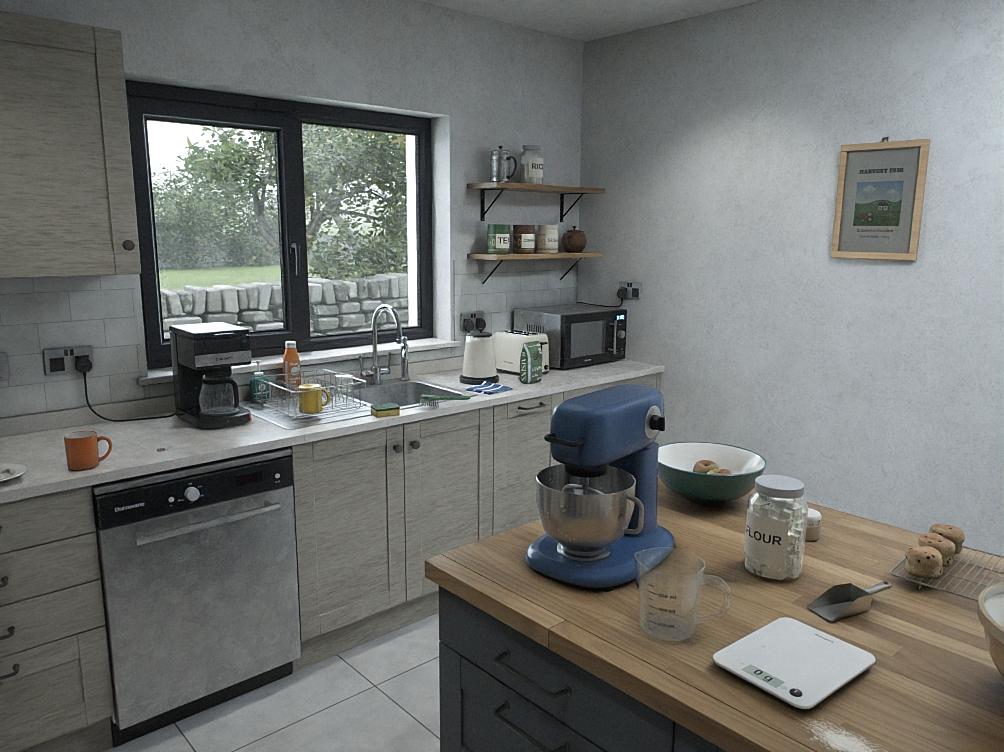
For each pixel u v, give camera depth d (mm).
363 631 2928
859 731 1055
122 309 2657
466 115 3542
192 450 2335
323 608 2712
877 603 1418
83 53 2190
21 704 2091
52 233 2206
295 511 2570
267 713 2514
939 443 2932
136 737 2382
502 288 3848
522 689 1425
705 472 1954
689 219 3639
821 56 3083
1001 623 1181
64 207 2216
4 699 2061
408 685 2675
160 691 2326
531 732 1421
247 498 2424
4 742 2071
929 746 1025
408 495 2887
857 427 3161
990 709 1106
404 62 3277
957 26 2715
